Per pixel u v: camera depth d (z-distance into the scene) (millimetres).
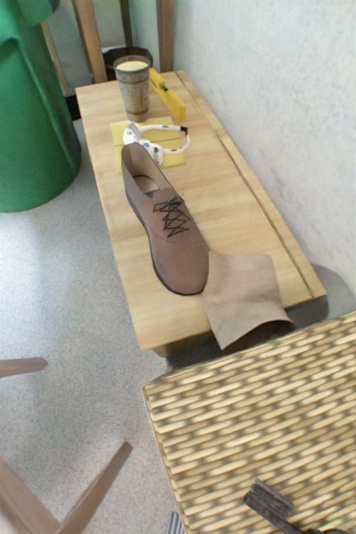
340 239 384
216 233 463
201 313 401
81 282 905
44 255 951
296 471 209
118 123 596
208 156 547
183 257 379
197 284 385
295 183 446
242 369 246
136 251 448
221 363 249
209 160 542
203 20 545
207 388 239
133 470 669
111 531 603
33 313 857
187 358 798
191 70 709
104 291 891
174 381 242
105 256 949
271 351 253
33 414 726
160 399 235
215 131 587
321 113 339
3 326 837
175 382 242
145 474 665
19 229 1002
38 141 821
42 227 1005
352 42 256
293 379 242
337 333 260
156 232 382
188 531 191
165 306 406
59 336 825
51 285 900
